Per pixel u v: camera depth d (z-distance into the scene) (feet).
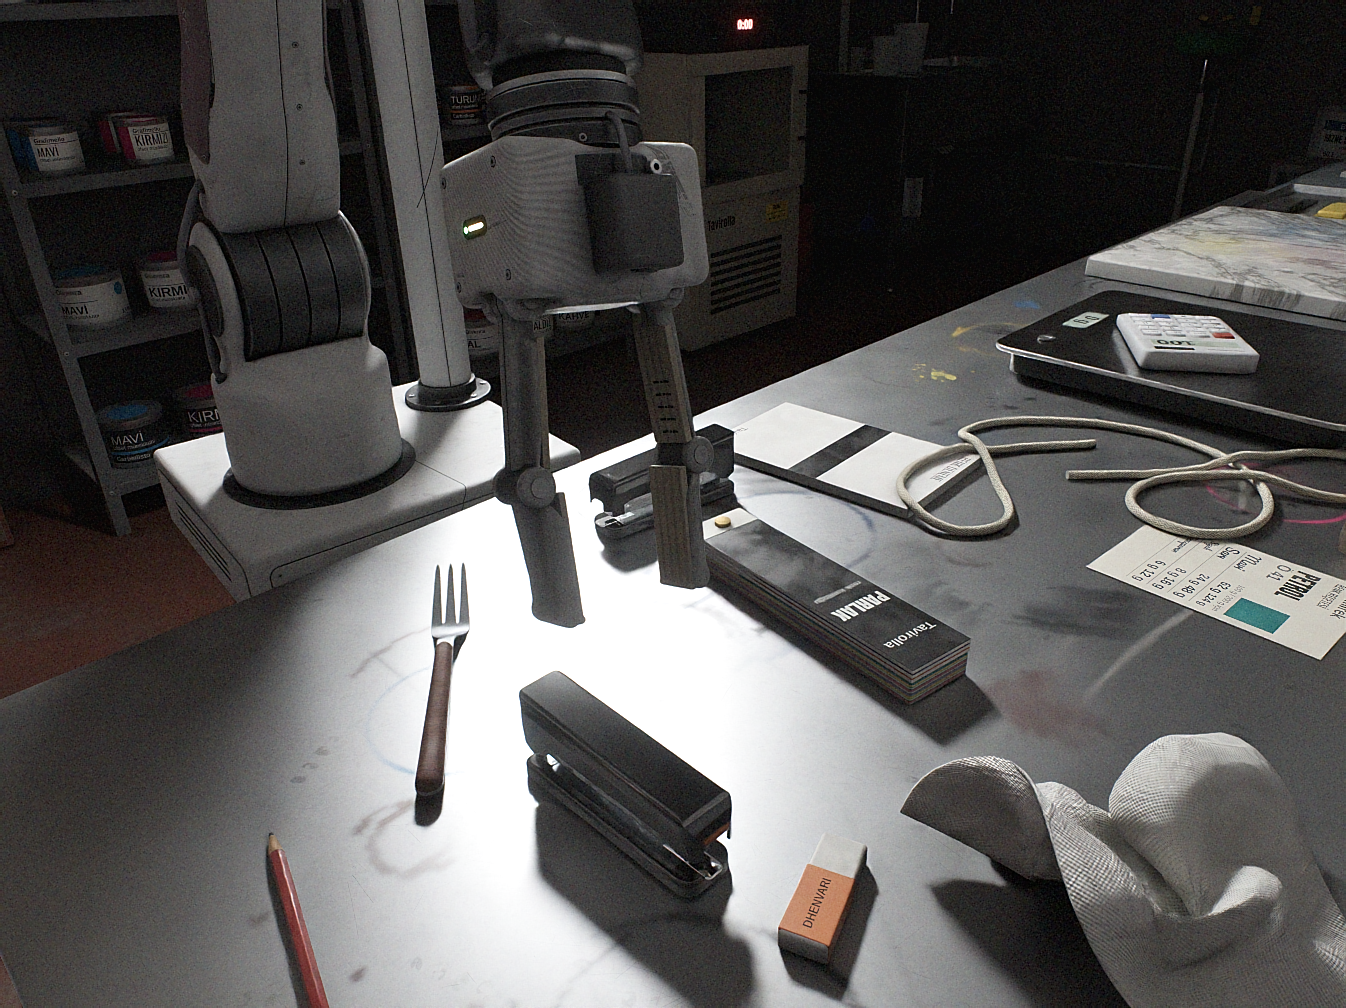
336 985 1.359
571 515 2.550
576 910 1.460
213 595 7.802
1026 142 16.393
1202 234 4.728
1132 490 2.544
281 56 2.227
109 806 1.671
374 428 2.810
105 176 7.764
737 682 1.925
